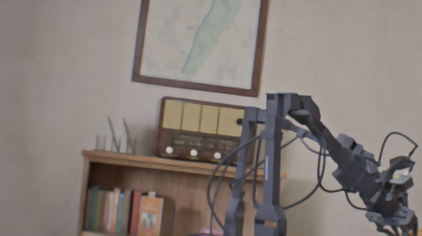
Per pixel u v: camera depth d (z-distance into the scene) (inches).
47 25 169.63
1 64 167.10
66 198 168.44
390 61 185.17
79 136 169.78
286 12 180.76
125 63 172.72
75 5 171.13
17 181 166.45
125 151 171.66
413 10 187.07
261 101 178.45
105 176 169.42
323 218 179.83
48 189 167.74
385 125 184.05
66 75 169.92
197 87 174.74
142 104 173.00
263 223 88.34
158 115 164.58
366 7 184.72
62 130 169.09
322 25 182.32
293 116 89.60
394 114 184.64
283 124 104.09
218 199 174.17
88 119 170.39
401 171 184.22
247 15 178.55
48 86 168.98
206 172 162.39
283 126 104.13
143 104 173.04
